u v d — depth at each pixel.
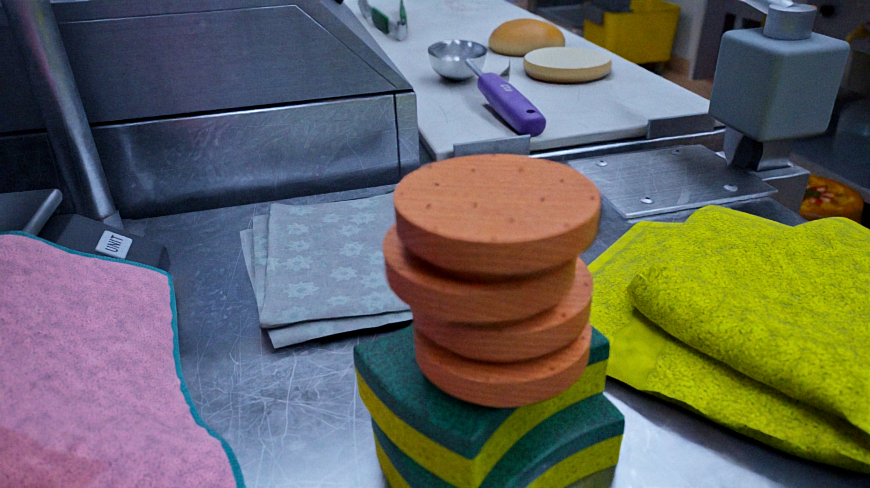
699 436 0.288
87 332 0.307
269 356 0.344
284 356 0.343
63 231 0.365
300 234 0.438
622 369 0.311
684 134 0.609
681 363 0.306
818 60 0.458
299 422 0.302
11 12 0.368
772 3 0.480
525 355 0.212
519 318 0.210
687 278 0.319
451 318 0.200
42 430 0.248
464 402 0.234
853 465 0.253
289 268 0.402
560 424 0.260
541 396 0.221
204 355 0.346
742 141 0.516
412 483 0.245
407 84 0.517
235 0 0.455
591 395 0.273
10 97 0.448
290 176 0.525
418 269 0.206
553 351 0.228
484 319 0.198
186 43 0.460
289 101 0.499
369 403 0.264
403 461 0.247
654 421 0.297
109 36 0.446
